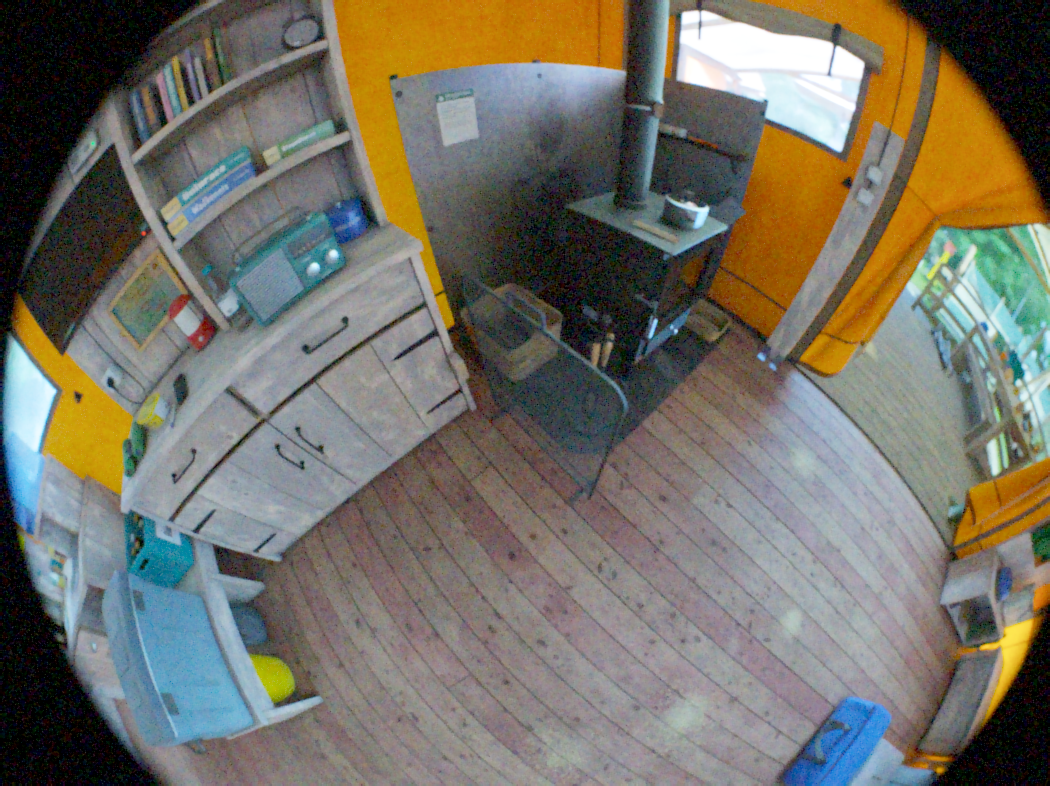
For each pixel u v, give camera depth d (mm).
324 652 798
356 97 535
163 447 377
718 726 625
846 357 1120
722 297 1664
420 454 1281
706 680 752
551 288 1835
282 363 608
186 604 415
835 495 1076
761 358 1525
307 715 603
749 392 1407
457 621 926
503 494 1187
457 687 786
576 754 628
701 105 837
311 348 653
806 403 1361
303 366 663
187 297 439
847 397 1374
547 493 1185
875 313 847
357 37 339
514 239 1352
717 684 735
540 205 1294
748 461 1215
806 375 1450
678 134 982
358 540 1074
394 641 866
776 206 1034
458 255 1213
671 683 767
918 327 1878
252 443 644
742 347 1572
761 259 1301
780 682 675
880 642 604
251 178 377
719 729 616
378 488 1198
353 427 930
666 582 981
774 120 715
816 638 742
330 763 473
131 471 312
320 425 818
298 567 985
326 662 774
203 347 541
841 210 724
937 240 3147
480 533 1105
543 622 928
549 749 646
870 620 696
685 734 631
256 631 722
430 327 912
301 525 989
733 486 1158
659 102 626
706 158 1042
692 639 852
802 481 1137
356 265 639
